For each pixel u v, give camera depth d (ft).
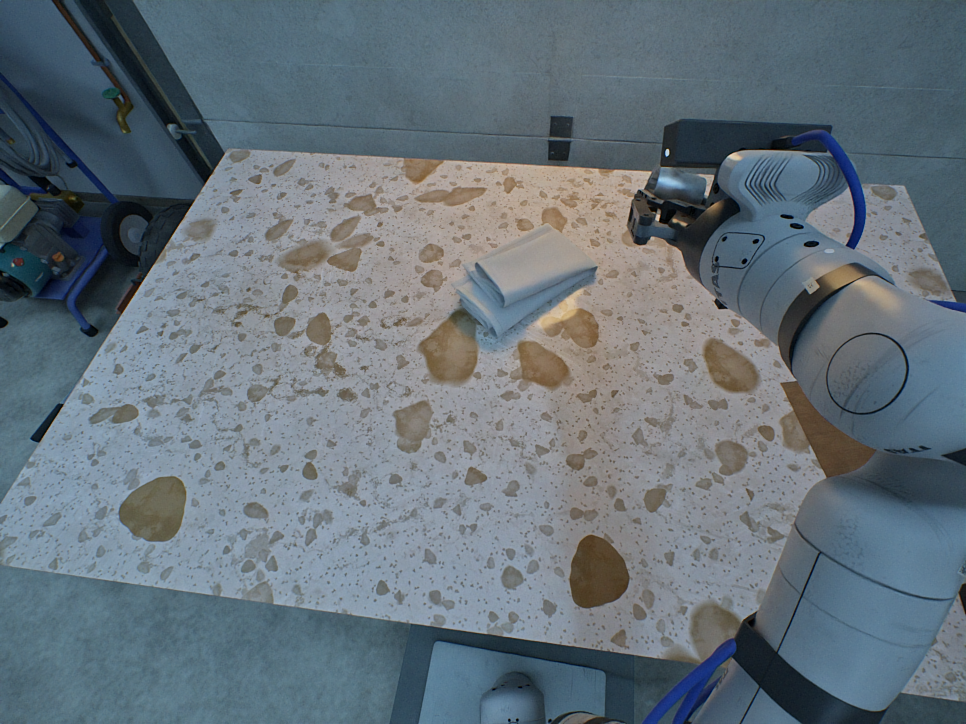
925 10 3.352
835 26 3.501
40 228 5.117
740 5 3.462
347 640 4.016
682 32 3.658
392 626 4.059
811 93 3.921
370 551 2.003
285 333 2.583
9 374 5.458
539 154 4.743
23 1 4.245
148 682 3.906
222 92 4.587
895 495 0.760
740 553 1.958
